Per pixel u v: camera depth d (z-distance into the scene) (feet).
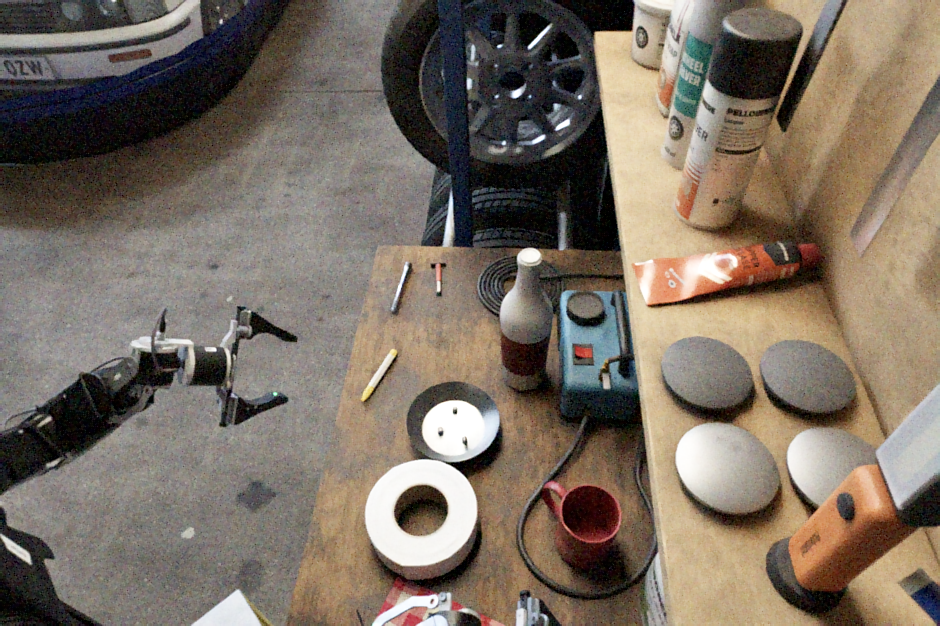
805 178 2.048
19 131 9.462
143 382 2.643
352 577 2.855
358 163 10.015
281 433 6.771
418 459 3.241
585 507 2.938
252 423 6.867
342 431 3.368
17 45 9.641
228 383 2.883
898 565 1.358
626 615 2.704
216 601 5.630
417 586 2.811
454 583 2.821
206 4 10.971
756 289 1.910
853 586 1.332
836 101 1.860
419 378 3.581
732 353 1.688
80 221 9.320
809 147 2.026
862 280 1.692
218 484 6.396
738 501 1.413
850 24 1.794
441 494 2.959
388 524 2.834
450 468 3.010
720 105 1.788
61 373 7.423
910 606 1.303
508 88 7.685
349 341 7.588
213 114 11.197
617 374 3.151
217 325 7.838
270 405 3.080
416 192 9.461
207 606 5.604
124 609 5.613
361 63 12.243
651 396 1.670
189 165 10.171
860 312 1.697
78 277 8.514
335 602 2.784
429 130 4.880
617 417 3.278
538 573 2.809
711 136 1.865
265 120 10.989
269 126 10.853
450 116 3.925
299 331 7.723
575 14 4.157
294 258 8.598
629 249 2.047
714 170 1.929
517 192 5.940
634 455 3.210
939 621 1.049
